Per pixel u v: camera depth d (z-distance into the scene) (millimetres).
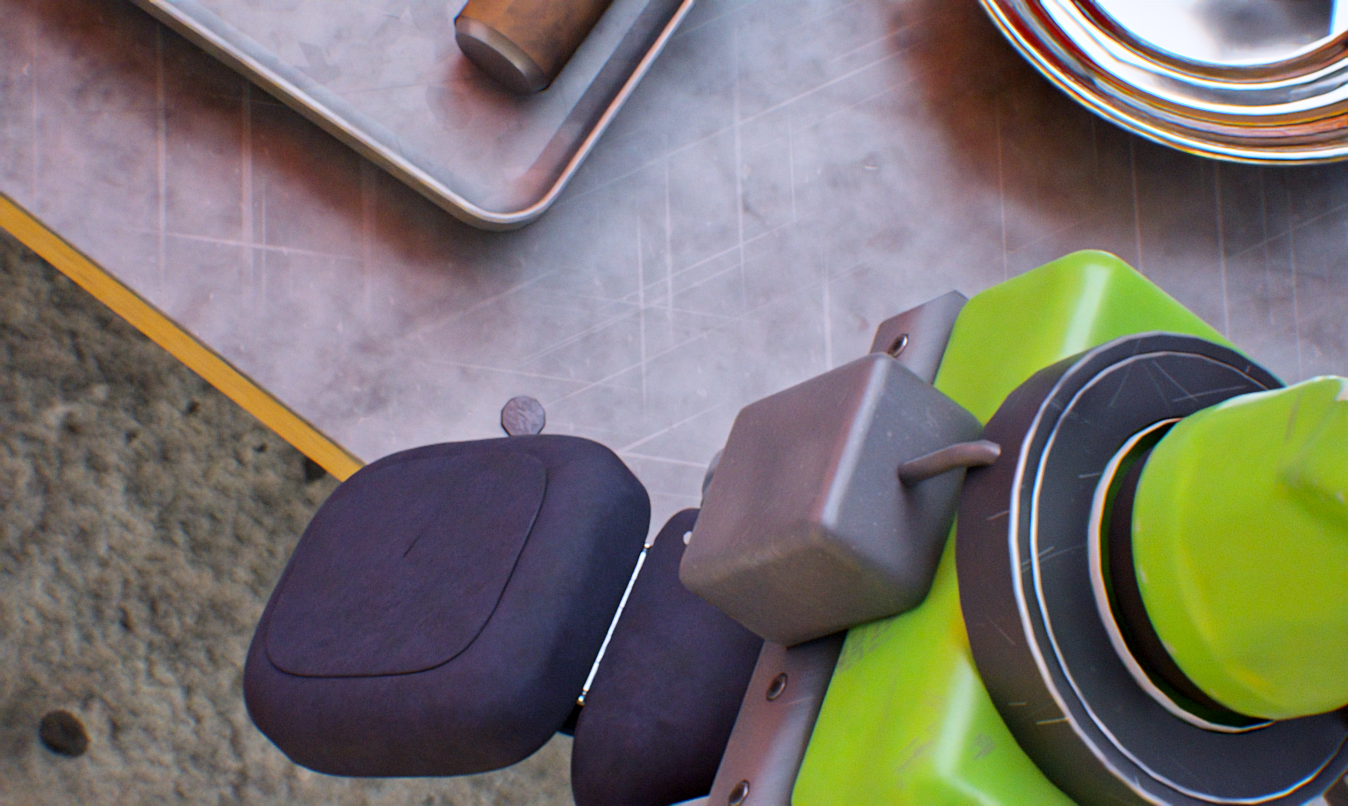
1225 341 480
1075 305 467
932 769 431
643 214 736
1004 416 445
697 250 735
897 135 744
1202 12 744
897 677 445
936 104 747
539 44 715
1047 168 745
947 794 430
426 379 724
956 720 434
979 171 744
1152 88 731
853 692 452
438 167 730
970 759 432
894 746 436
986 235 741
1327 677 417
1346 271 745
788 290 734
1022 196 743
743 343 731
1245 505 413
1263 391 462
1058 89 705
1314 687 421
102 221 726
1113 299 468
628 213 736
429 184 703
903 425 454
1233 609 417
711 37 746
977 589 435
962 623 442
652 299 732
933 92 747
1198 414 437
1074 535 435
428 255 730
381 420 721
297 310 725
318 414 720
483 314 728
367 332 725
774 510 454
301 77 732
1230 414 426
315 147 733
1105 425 443
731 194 738
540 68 717
